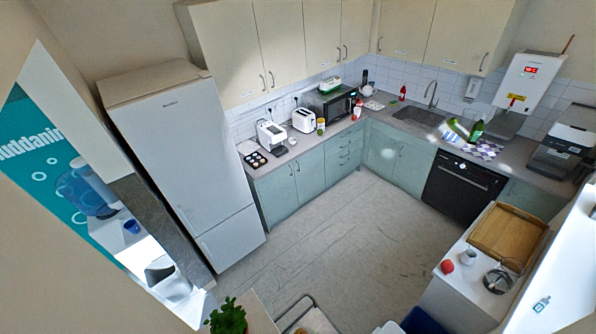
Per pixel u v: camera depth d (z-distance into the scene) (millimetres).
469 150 2159
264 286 2337
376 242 2575
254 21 1781
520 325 958
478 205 2286
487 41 1872
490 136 2286
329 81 2593
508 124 2271
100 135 1221
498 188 2069
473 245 1496
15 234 272
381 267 2369
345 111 2750
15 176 1692
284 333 1308
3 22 656
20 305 228
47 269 289
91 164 1256
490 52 1889
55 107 1069
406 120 2941
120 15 1560
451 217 2698
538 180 1835
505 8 1708
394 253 2465
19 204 306
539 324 954
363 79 3179
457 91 2507
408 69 2811
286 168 2404
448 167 2348
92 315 320
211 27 1625
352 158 3115
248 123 2549
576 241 1189
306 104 2737
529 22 1876
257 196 2360
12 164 1654
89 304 327
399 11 2280
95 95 1660
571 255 1141
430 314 1639
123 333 365
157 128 1419
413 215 2787
